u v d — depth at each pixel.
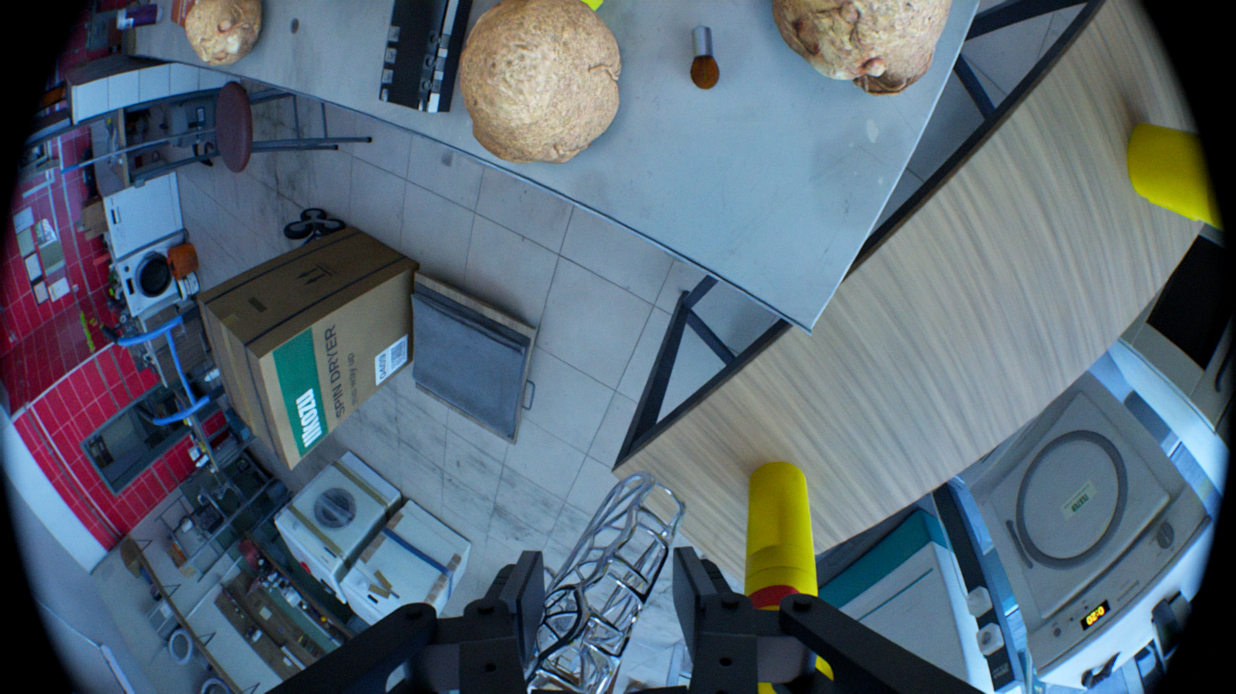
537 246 1.414
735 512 0.597
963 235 0.320
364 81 0.331
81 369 1.734
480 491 2.277
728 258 0.315
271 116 1.507
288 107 1.449
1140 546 0.317
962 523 1.014
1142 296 0.220
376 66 0.319
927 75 0.196
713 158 0.283
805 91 0.237
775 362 0.464
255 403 1.071
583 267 1.402
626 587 0.117
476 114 0.223
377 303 1.440
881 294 0.384
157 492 3.090
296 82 0.353
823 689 0.070
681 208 0.309
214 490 3.674
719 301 1.298
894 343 0.401
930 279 0.355
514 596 0.095
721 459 0.557
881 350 0.411
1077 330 0.291
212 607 2.839
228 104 0.806
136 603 2.120
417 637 0.072
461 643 0.064
